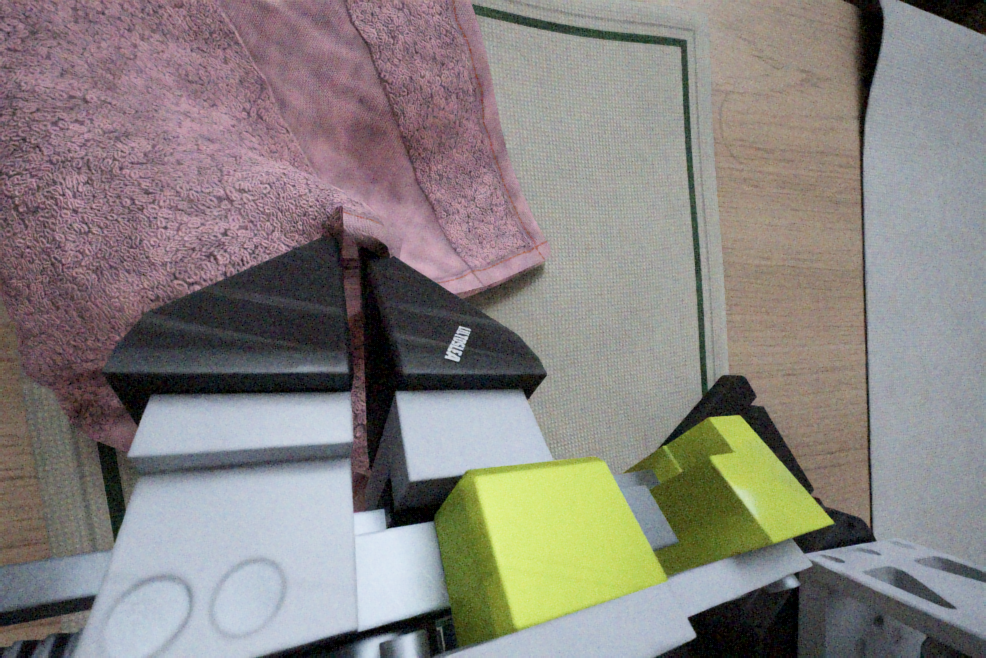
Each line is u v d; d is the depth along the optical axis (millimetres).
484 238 159
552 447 175
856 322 246
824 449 236
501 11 168
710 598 53
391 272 80
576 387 179
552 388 175
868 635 127
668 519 70
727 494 60
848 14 245
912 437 261
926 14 253
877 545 137
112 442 110
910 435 261
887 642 130
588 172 182
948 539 274
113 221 83
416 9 129
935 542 269
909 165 261
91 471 122
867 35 252
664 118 197
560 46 178
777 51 224
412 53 131
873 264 250
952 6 697
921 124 261
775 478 65
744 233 215
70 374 96
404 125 138
